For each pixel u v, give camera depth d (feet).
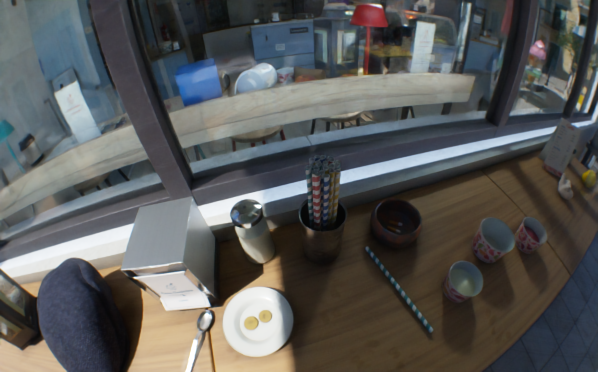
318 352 1.054
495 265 1.274
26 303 0.929
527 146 2.109
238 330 1.122
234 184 1.650
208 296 1.187
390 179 1.782
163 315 1.193
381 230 1.410
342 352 1.045
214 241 1.440
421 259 1.385
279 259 1.461
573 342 2.303
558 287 1.028
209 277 1.195
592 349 1.854
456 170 1.908
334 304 1.235
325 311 1.210
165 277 0.969
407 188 1.849
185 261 0.940
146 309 1.212
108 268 1.412
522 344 2.850
